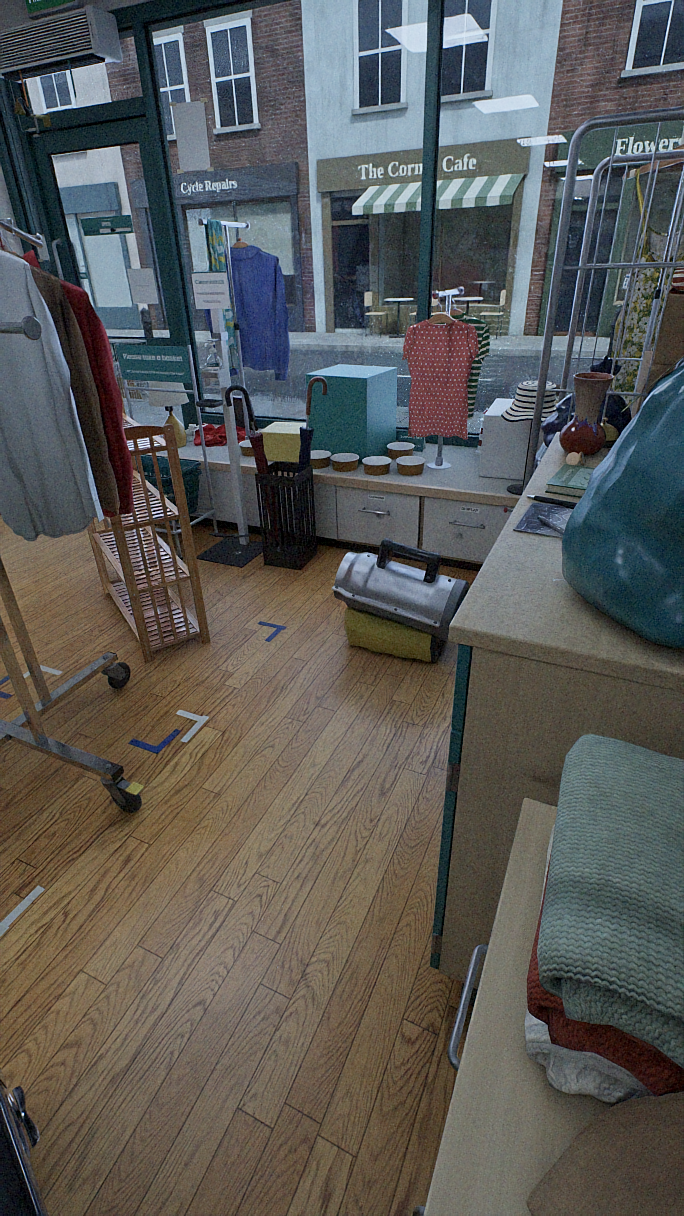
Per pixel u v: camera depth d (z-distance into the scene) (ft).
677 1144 1.373
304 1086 3.598
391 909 4.571
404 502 9.345
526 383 8.020
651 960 1.317
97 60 10.022
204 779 5.792
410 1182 3.209
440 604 6.839
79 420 5.033
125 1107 3.532
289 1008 3.980
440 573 9.500
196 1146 3.366
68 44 9.973
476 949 2.261
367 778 5.745
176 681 7.190
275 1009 3.977
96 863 5.000
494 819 2.999
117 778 5.257
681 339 5.668
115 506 5.447
